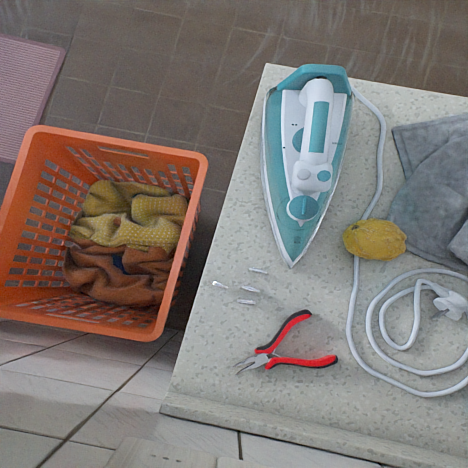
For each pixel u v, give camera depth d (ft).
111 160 3.740
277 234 2.221
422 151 2.316
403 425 2.163
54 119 5.375
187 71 5.445
